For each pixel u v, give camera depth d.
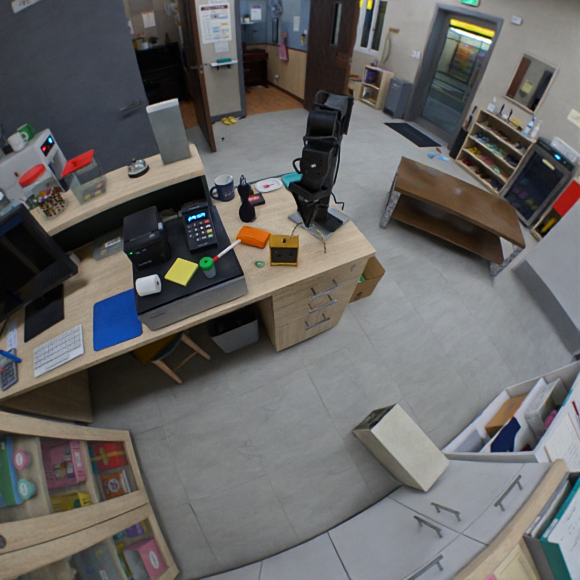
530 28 1.201
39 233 0.494
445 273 1.819
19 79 0.630
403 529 0.622
